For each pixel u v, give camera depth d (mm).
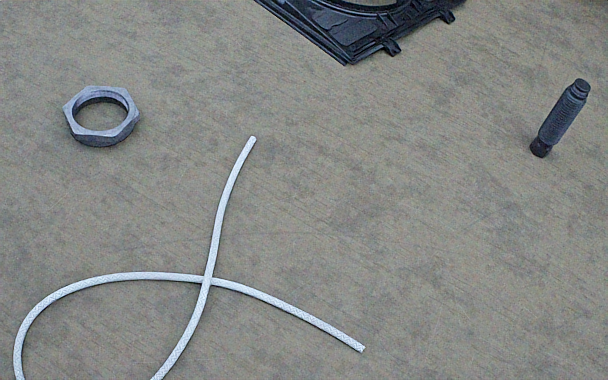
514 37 601
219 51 529
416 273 435
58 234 418
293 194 458
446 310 423
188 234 430
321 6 559
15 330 378
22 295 391
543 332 423
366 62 545
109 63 507
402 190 473
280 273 422
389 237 448
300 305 412
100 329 386
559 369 409
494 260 450
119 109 481
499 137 518
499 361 407
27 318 379
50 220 422
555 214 481
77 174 445
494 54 580
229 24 550
